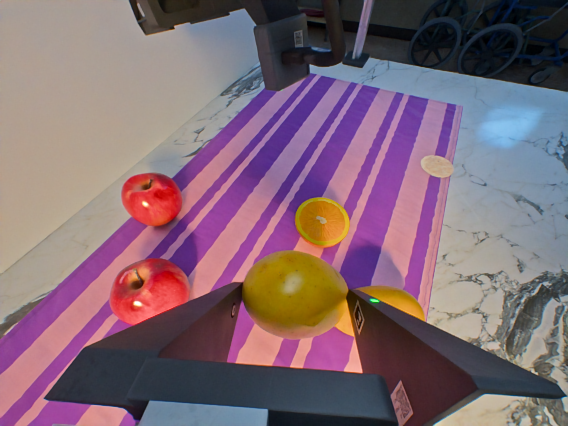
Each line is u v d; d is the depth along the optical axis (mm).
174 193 310
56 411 223
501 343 243
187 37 406
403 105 484
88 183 354
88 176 350
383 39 2501
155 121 413
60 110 291
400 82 536
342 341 247
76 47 282
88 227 340
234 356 243
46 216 322
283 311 115
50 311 275
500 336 246
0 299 286
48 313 274
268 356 242
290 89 534
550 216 325
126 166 398
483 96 492
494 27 1682
